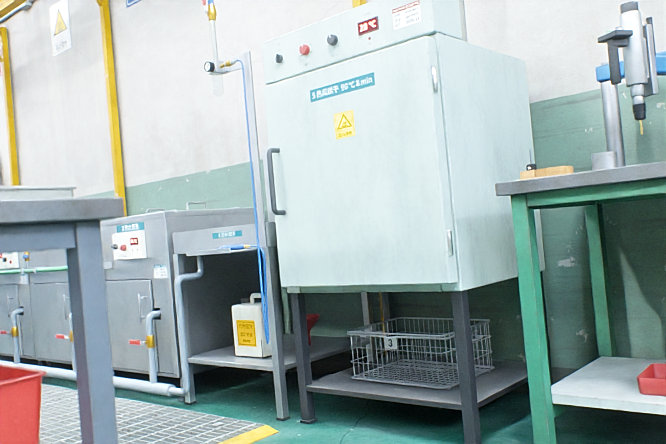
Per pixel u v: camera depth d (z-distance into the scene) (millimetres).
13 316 4153
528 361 1974
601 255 2408
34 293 4052
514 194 1965
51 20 5268
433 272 2091
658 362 2250
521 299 1980
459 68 2204
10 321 4297
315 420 2609
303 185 2447
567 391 1991
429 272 2101
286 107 2487
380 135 2204
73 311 1235
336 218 2348
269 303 2684
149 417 2863
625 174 1735
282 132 2507
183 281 3099
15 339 4150
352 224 2301
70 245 1209
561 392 1986
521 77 2570
